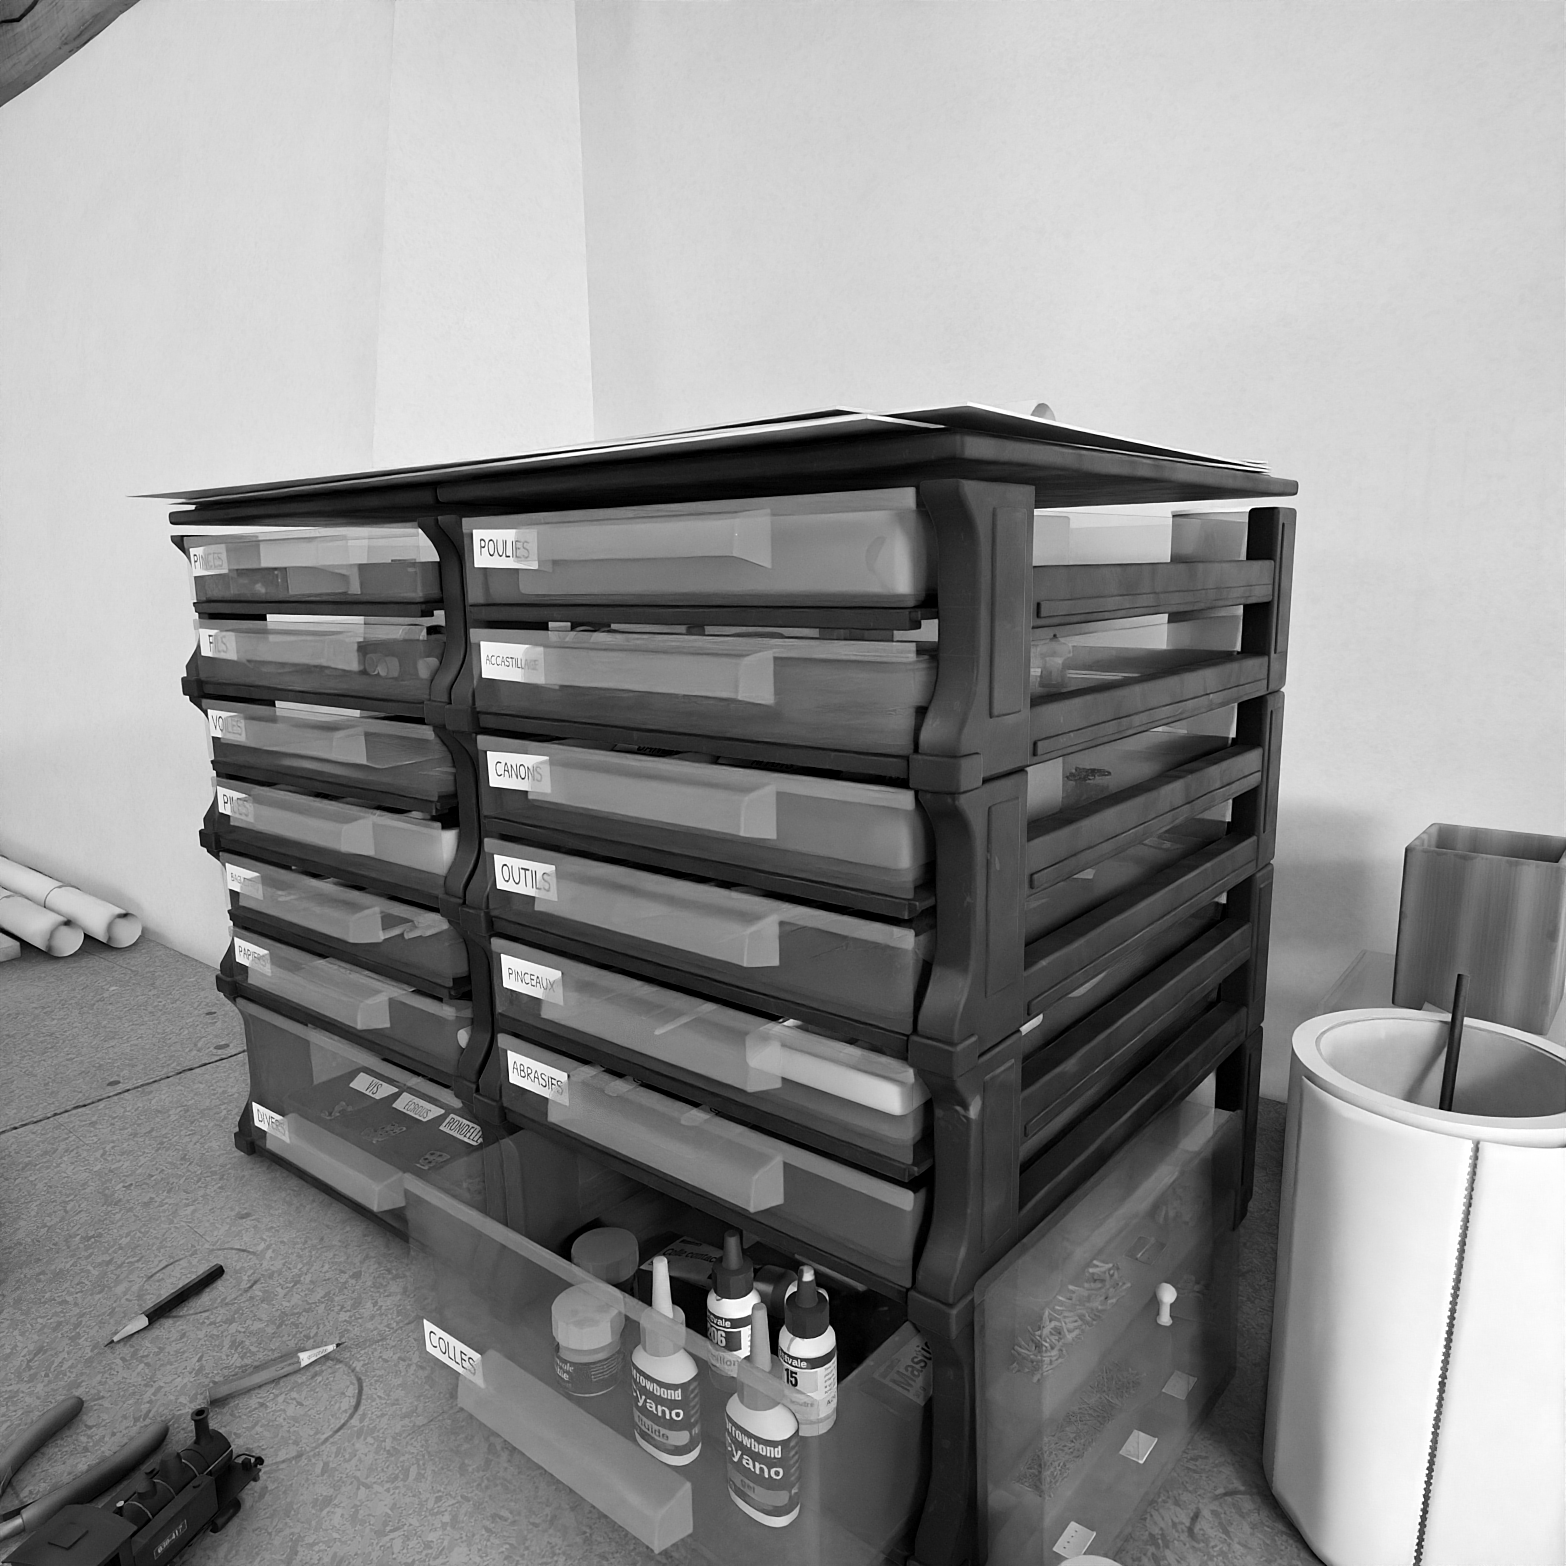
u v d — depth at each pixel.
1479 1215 0.422
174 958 1.256
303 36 1.143
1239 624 0.739
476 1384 0.590
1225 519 0.728
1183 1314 0.634
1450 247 0.743
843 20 0.996
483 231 1.137
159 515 1.361
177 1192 0.780
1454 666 0.778
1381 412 0.782
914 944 0.478
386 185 1.054
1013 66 0.907
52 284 1.566
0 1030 1.064
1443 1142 0.422
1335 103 0.771
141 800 1.401
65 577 1.547
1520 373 0.730
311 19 1.133
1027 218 0.919
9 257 1.670
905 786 0.491
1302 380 0.810
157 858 1.374
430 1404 0.576
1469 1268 0.426
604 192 1.206
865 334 1.031
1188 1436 0.546
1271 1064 0.900
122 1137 0.858
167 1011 1.103
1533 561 0.741
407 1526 0.503
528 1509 0.511
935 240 0.973
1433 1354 0.437
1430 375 0.761
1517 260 0.721
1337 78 0.768
